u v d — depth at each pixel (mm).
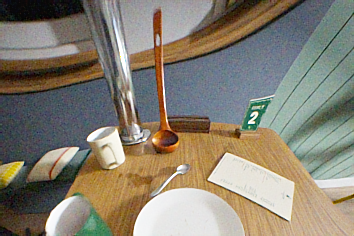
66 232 230
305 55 555
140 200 303
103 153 318
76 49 598
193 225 253
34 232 1296
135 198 308
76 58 564
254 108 308
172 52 543
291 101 647
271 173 297
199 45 526
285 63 539
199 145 378
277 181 284
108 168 364
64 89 664
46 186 944
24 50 639
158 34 223
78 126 867
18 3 6642
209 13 489
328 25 525
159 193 306
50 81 664
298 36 508
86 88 655
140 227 255
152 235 253
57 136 927
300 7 480
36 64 602
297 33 504
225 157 337
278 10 471
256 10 488
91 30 222
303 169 299
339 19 522
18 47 658
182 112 756
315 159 896
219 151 356
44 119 806
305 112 682
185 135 413
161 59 238
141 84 631
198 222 254
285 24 492
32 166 1096
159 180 324
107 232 237
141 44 538
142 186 322
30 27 612
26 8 6490
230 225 239
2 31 643
